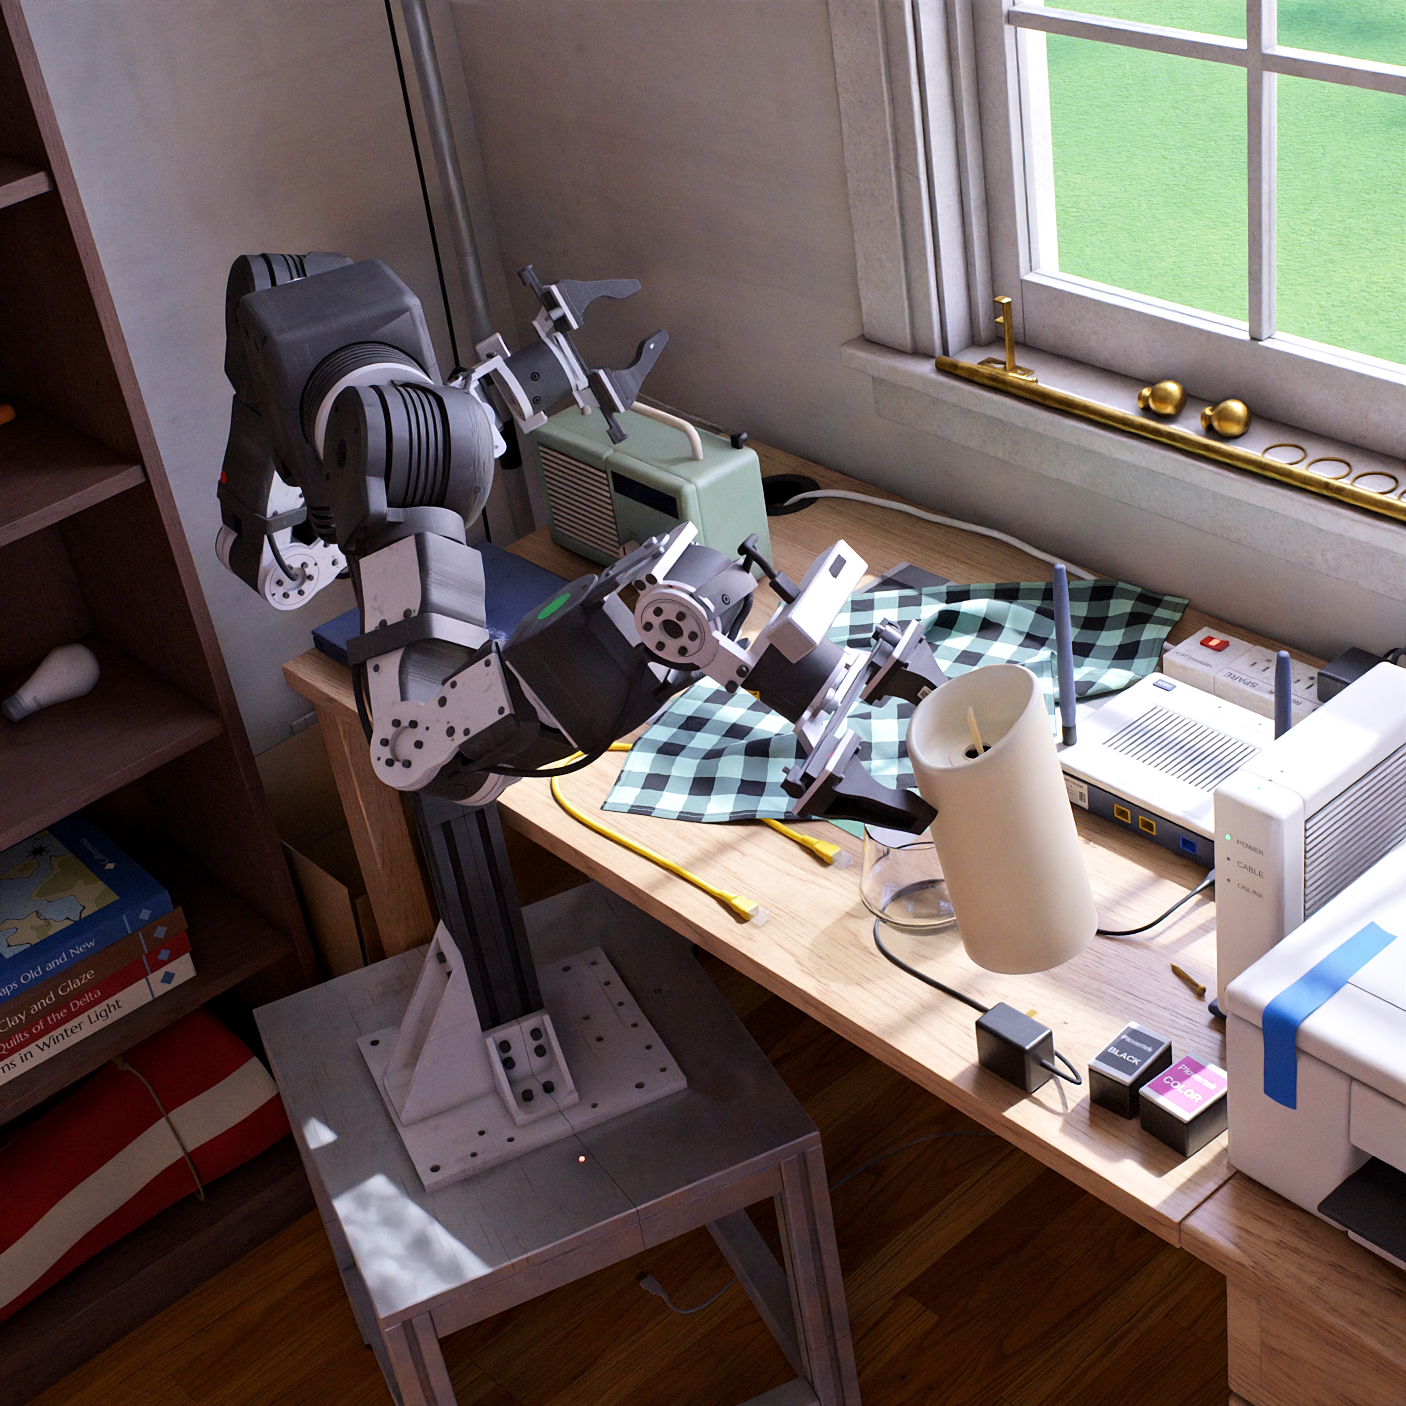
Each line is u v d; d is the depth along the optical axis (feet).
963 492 7.303
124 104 7.564
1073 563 7.049
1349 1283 4.463
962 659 6.541
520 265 8.737
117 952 7.573
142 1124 8.065
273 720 8.849
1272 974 4.475
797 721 4.489
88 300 6.630
